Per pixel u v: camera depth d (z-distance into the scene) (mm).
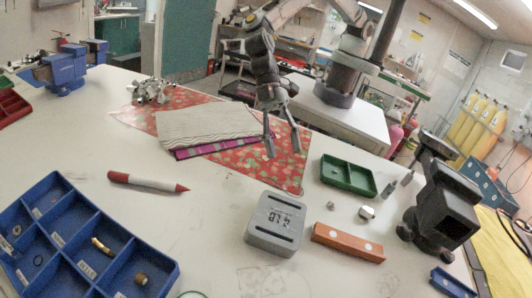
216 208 289
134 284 169
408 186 458
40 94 391
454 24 2450
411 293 223
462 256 291
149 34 2300
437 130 3587
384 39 586
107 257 180
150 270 188
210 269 215
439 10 2445
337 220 322
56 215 183
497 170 1806
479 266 265
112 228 209
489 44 2168
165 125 400
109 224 211
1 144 220
